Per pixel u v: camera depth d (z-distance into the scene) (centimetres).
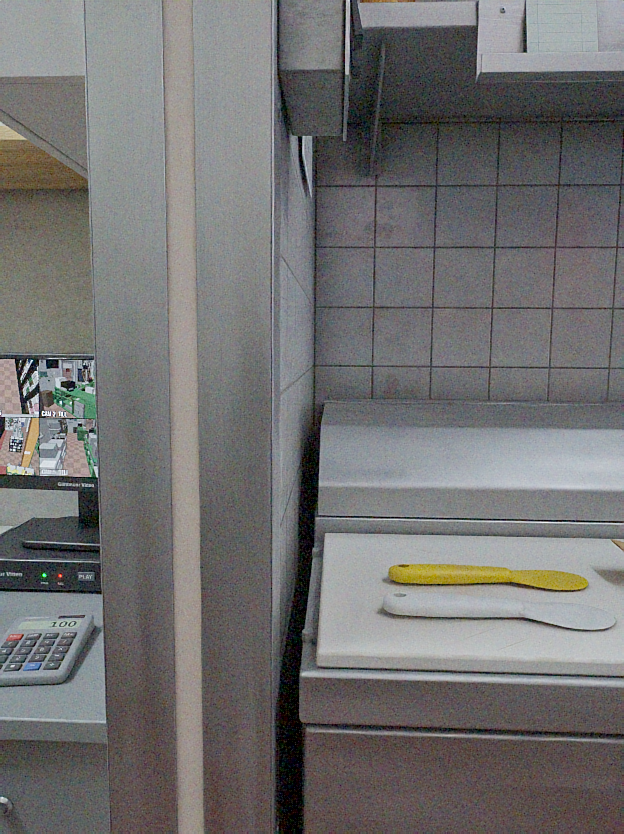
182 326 42.3
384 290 114.8
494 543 70.1
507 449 77.6
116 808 46.5
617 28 77.5
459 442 78.8
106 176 41.2
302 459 83.2
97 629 83.4
